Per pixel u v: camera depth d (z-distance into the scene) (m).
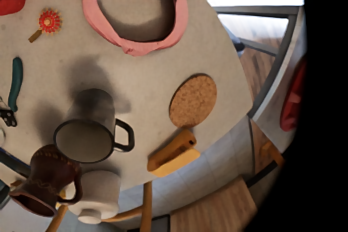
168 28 0.156
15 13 0.273
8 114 0.325
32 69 0.282
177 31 0.122
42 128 0.305
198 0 0.119
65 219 1.033
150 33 0.172
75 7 0.219
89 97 0.202
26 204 0.185
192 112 0.143
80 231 0.927
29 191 0.166
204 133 0.130
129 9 0.181
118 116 0.220
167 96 0.171
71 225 0.980
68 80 0.252
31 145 0.335
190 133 0.142
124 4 0.183
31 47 0.273
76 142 0.202
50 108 0.283
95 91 0.217
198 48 0.133
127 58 0.197
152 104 0.187
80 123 0.241
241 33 0.318
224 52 0.104
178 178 0.652
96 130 0.220
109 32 0.167
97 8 0.163
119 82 0.210
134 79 0.197
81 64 0.235
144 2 0.167
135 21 0.180
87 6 0.173
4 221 0.804
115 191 0.195
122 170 0.230
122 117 0.216
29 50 0.276
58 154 0.225
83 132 0.223
